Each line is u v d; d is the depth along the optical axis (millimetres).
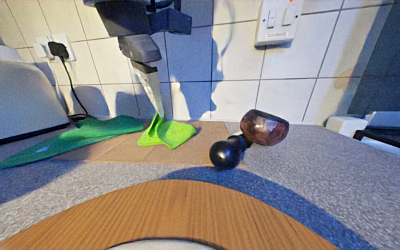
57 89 451
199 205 77
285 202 117
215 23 308
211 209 74
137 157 191
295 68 312
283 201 118
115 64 404
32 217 107
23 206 118
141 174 159
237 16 295
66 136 235
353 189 130
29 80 281
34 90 288
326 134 277
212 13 302
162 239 59
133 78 410
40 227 66
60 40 400
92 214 73
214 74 355
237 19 297
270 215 70
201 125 347
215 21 307
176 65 367
